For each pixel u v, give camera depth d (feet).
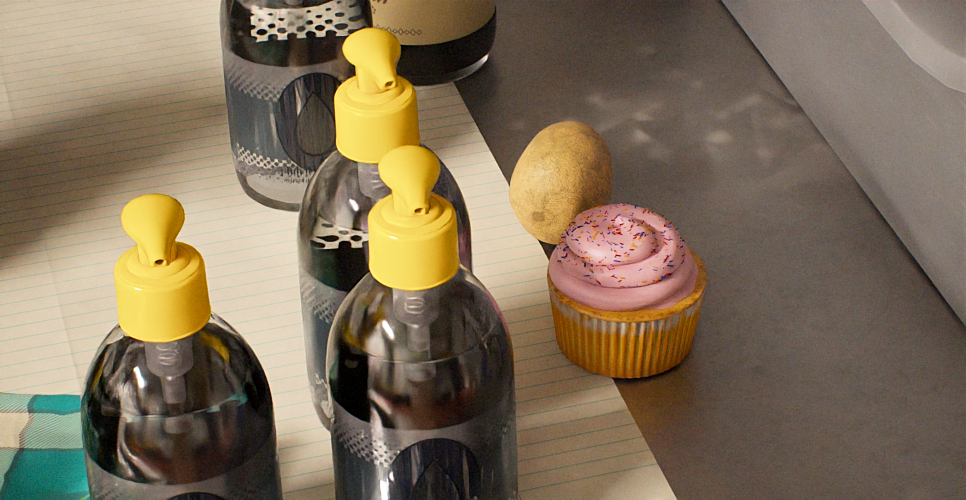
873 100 3.358
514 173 3.425
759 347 3.271
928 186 3.240
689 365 3.243
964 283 3.221
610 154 3.459
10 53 3.942
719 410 3.166
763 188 3.575
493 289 3.387
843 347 3.266
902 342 3.271
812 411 3.159
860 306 3.338
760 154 3.648
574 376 3.226
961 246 3.185
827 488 3.038
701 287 3.204
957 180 3.117
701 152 3.657
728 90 3.796
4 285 3.428
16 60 3.924
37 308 3.382
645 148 3.670
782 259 3.431
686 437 3.124
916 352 3.253
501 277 3.409
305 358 3.274
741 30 3.942
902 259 3.423
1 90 3.851
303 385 3.227
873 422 3.138
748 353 3.261
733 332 3.299
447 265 2.721
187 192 3.604
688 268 3.196
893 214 3.434
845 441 3.109
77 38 3.975
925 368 3.225
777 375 3.221
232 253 3.475
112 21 4.016
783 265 3.419
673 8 4.006
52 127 3.759
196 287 2.644
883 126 3.351
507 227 3.507
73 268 3.457
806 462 3.078
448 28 3.757
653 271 3.150
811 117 3.689
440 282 2.723
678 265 3.177
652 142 3.683
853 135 3.504
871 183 3.491
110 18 4.025
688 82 3.819
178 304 2.635
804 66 3.639
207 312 2.681
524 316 3.335
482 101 3.791
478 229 3.505
